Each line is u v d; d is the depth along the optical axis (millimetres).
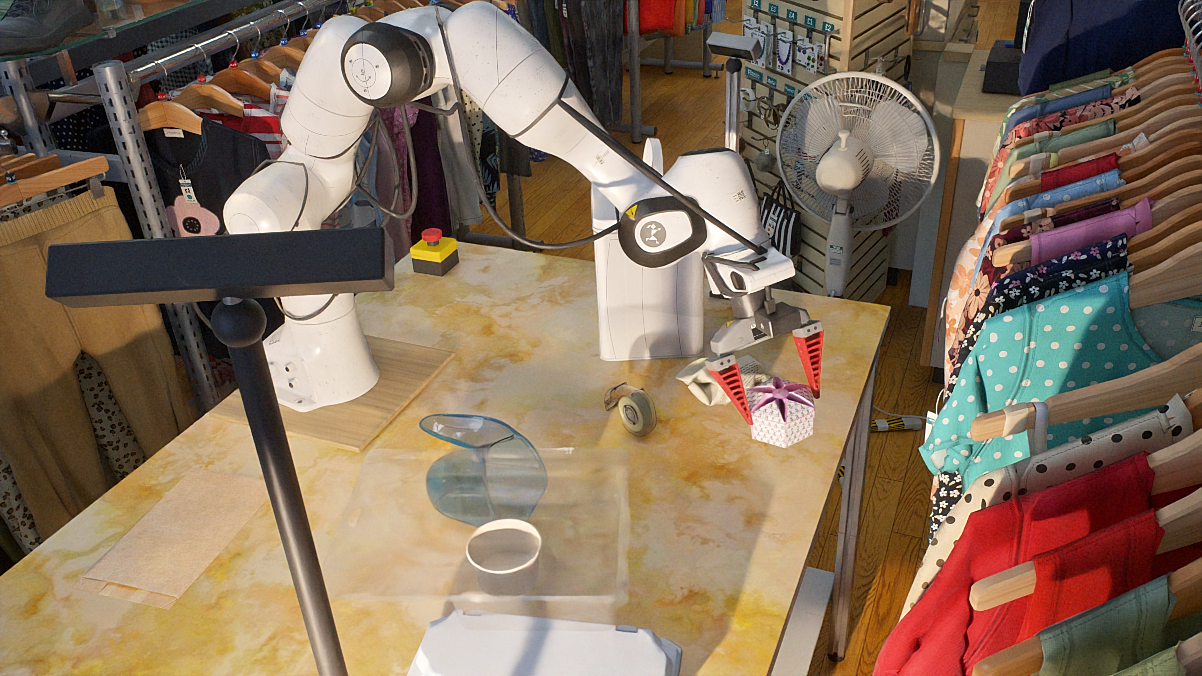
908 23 2921
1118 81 1464
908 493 2713
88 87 2209
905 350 3333
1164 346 1000
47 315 1920
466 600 1230
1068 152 1306
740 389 1257
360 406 1586
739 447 1469
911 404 3067
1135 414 1030
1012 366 1010
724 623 1180
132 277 498
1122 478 724
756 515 1340
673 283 1617
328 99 1321
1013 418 830
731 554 1278
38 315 1904
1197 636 578
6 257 1836
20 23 1932
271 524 1368
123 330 2043
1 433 1924
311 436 1523
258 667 1154
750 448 1466
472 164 1232
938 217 3390
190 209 2214
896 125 2509
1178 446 722
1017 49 2782
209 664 1161
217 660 1165
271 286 500
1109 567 683
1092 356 1001
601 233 1231
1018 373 1013
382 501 1399
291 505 583
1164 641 662
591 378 1645
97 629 1216
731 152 1213
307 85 1321
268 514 1386
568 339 1756
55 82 2702
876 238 3344
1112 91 1437
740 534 1310
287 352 1576
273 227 1381
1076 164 1231
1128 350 994
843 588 2129
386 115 2645
